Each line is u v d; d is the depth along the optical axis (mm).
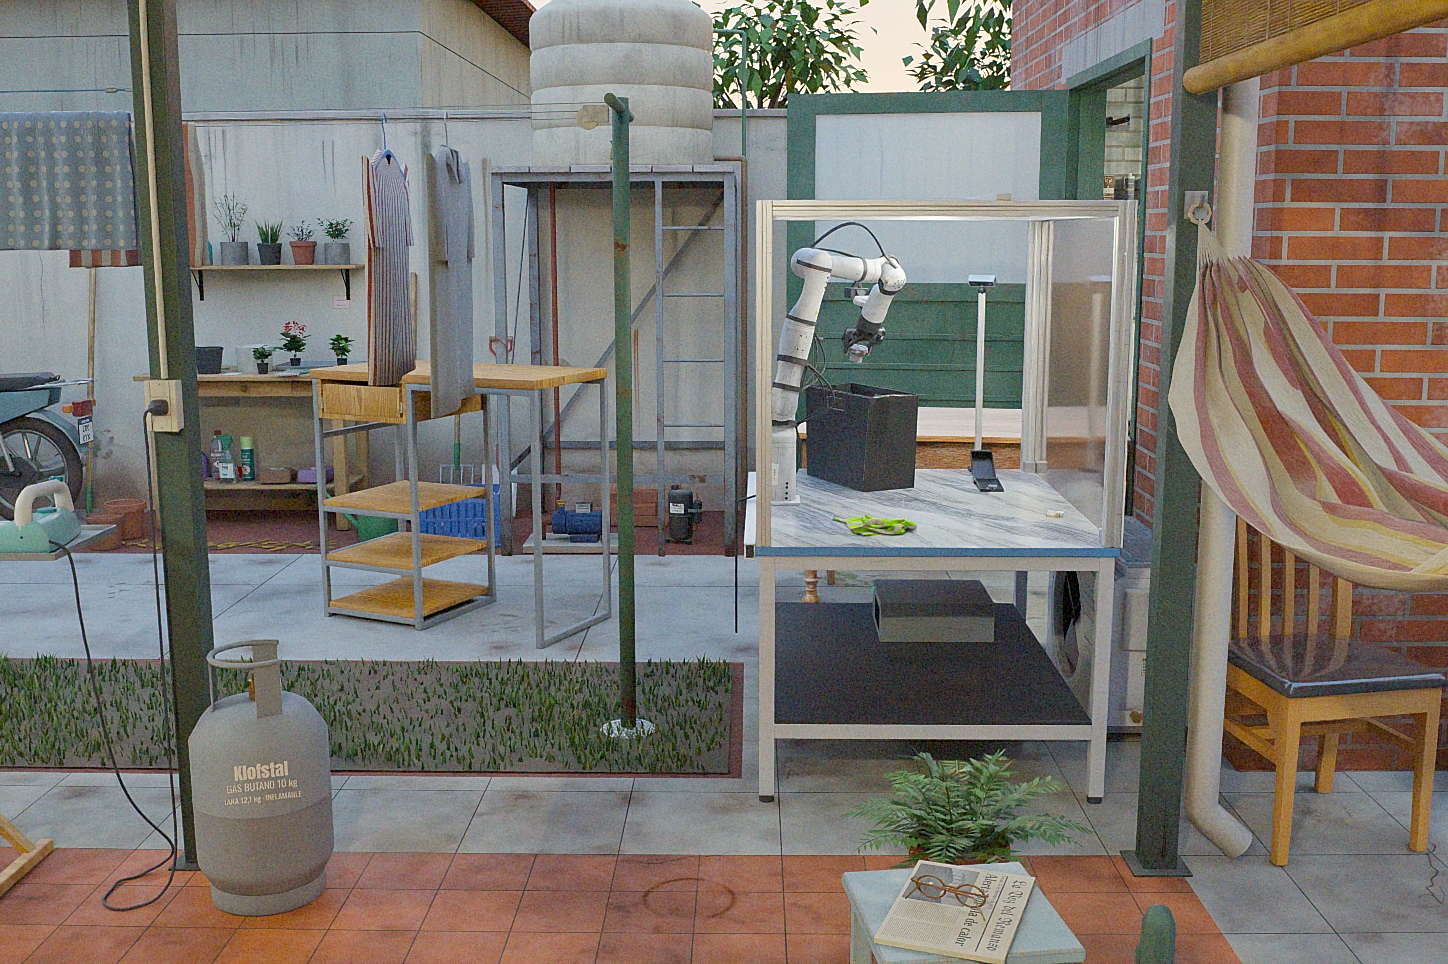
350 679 4859
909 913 2209
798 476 4745
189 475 3257
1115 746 4217
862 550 3678
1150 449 4910
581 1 6466
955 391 6399
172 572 3295
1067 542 3727
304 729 3161
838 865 3428
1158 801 3354
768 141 7493
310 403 7759
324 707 4570
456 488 5813
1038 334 4765
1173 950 2624
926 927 2164
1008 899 2254
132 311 7689
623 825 3663
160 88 3112
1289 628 3747
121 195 3863
